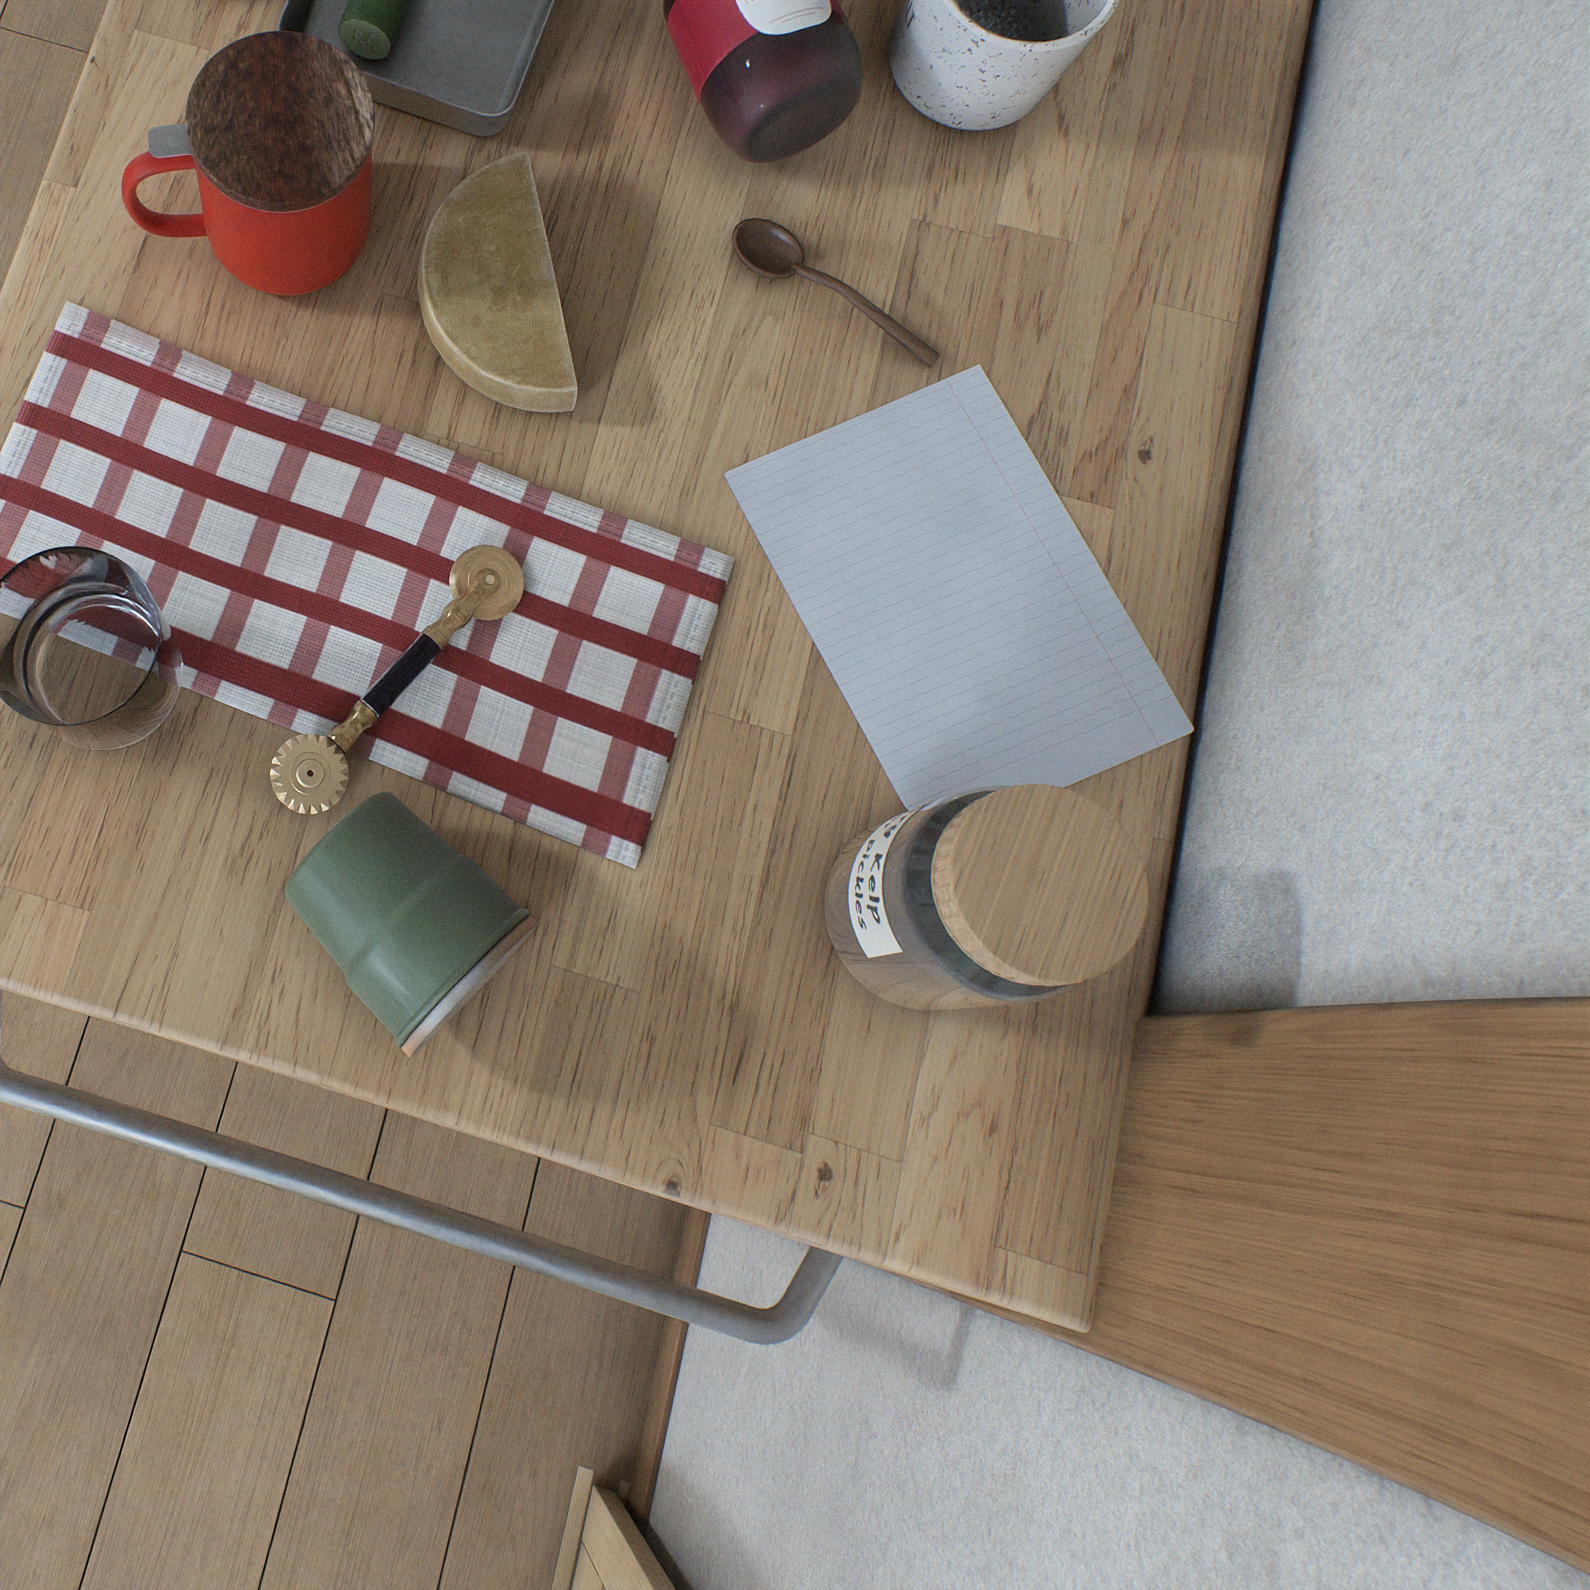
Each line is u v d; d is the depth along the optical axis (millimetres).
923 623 776
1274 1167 595
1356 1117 557
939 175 843
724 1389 1244
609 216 835
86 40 1820
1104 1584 657
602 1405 1446
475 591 762
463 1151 1501
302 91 736
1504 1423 468
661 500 793
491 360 781
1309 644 695
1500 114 676
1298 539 730
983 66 791
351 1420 1440
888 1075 720
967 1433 810
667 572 779
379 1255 1477
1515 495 588
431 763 754
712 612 774
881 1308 968
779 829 749
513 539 783
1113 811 753
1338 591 684
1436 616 612
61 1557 1409
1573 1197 462
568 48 861
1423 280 691
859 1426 953
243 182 723
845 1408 983
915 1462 862
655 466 798
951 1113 716
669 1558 1270
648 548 782
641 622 772
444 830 747
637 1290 784
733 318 820
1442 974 553
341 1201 795
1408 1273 514
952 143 848
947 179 842
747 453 800
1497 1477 467
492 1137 712
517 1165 1499
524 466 797
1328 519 709
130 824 746
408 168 841
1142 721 765
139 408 799
